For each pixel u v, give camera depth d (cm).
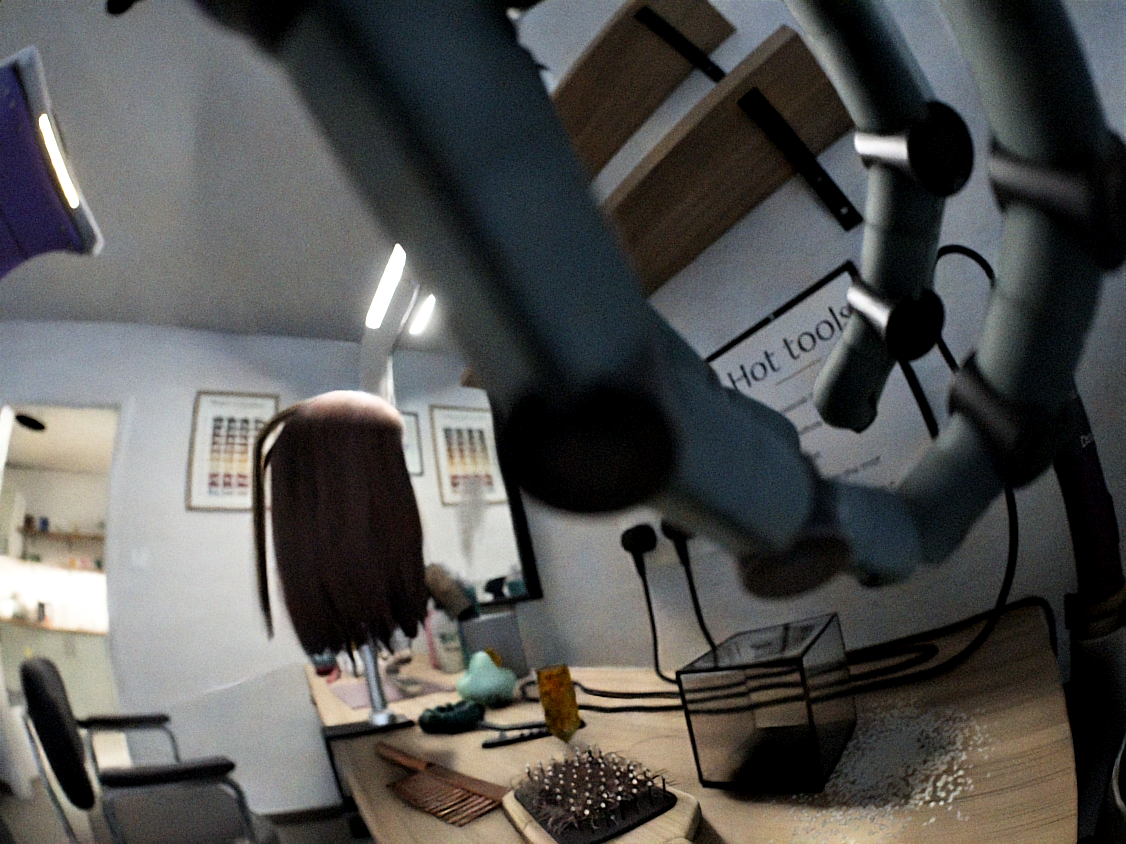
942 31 18.9
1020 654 13.2
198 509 147.1
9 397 86.4
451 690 61.3
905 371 29.3
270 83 88.3
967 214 23.5
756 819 13.4
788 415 38.9
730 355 44.6
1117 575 7.8
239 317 181.5
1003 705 10.5
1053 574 17.0
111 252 108.7
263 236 144.9
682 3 37.0
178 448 151.2
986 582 22.3
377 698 43.7
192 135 89.6
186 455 152.9
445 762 30.0
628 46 43.4
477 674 49.3
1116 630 6.9
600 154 61.3
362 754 32.4
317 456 45.0
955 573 24.9
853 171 32.4
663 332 7.4
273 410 188.9
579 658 64.4
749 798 15.5
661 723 31.0
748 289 43.9
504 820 18.9
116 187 86.5
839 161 33.5
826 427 35.6
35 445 181.3
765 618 40.1
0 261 13.7
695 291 50.0
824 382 7.9
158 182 97.2
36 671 24.2
